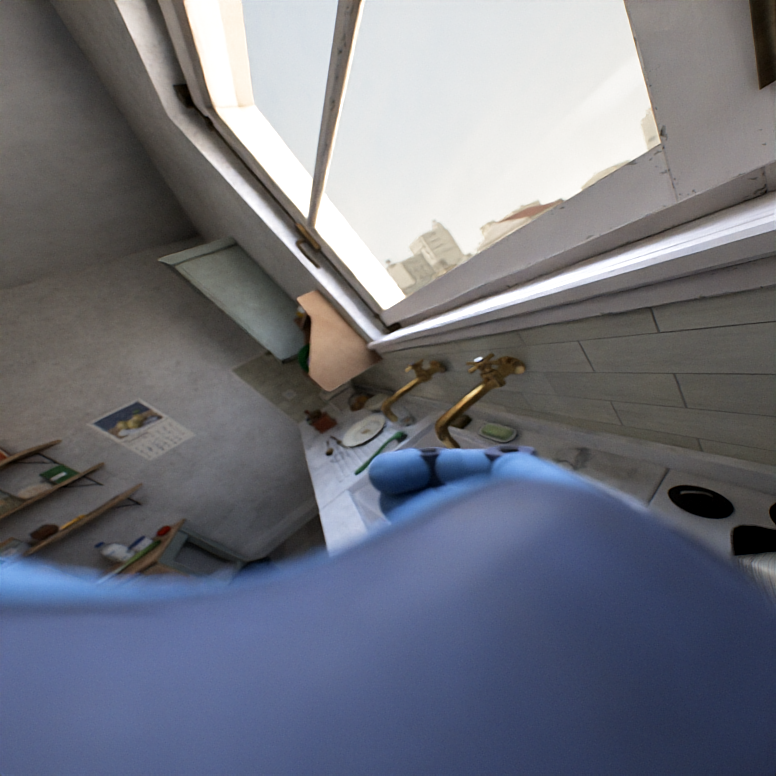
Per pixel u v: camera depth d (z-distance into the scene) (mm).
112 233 1202
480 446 673
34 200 905
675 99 176
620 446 396
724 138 175
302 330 1145
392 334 746
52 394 1280
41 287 1247
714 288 190
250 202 680
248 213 734
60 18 584
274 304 1138
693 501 306
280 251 800
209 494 1596
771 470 270
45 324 1259
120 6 419
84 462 1342
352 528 570
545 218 285
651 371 284
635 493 355
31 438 1255
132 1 420
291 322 1173
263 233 778
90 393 1340
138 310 1409
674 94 175
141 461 1444
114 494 1400
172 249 1462
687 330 231
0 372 1203
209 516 1601
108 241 1233
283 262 864
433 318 586
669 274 193
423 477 65
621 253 257
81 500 1343
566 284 255
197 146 625
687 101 174
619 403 350
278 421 1755
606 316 270
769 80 148
